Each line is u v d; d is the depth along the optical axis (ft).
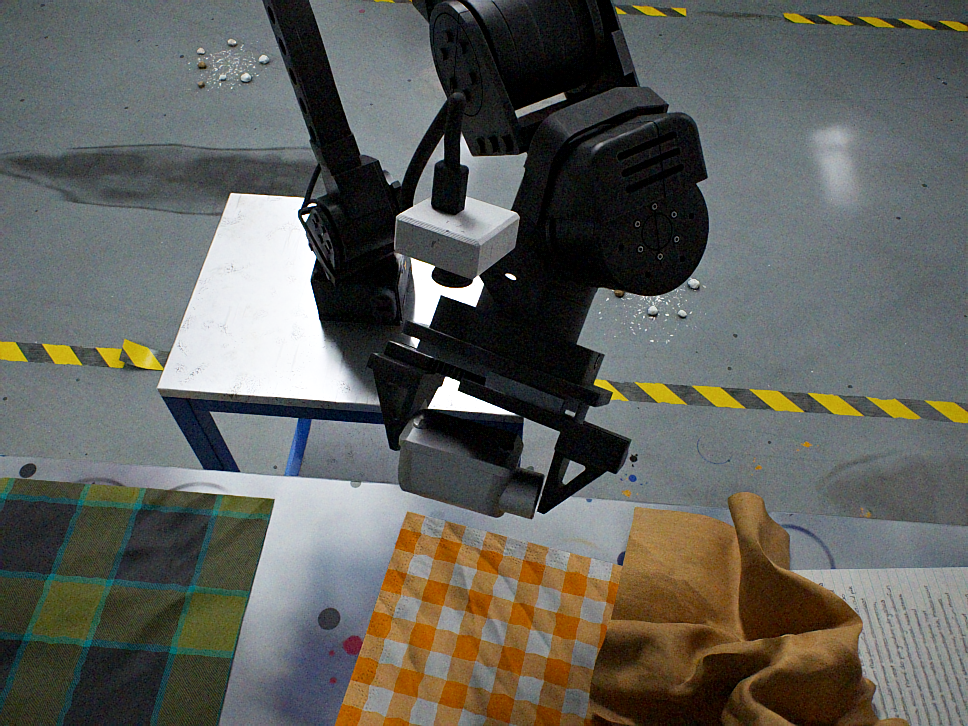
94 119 7.413
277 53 7.985
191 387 2.931
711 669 1.713
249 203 3.467
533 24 1.220
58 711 1.784
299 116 7.437
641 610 1.890
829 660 1.594
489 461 1.366
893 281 6.305
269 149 7.177
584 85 1.339
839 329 6.038
